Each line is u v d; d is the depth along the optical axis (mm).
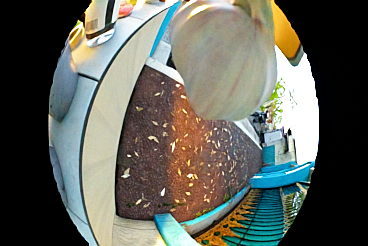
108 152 217
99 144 137
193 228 464
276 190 659
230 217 586
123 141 403
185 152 620
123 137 406
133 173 400
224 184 836
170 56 966
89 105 68
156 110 553
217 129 896
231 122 1148
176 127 614
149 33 273
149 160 468
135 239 177
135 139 444
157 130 533
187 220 508
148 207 393
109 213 158
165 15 332
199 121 753
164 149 535
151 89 553
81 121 55
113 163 300
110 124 208
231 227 446
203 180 670
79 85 51
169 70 673
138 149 446
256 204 643
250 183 1393
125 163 388
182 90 707
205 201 641
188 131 665
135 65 315
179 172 561
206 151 743
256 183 1256
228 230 399
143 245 163
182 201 526
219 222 545
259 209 504
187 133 657
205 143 753
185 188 562
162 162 511
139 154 443
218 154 839
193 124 707
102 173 155
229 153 973
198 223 499
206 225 536
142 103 506
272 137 3083
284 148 2144
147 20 147
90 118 85
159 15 234
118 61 136
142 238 204
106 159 197
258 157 2472
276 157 2535
